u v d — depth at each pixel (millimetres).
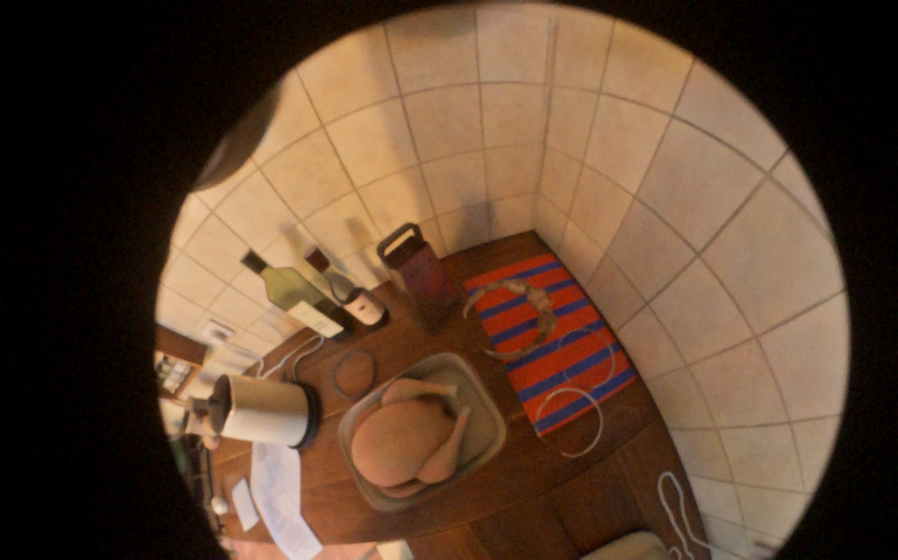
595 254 364
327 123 124
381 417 252
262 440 205
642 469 302
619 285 341
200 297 145
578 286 463
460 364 355
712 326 188
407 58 92
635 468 304
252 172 102
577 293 454
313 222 244
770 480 99
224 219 112
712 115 59
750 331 134
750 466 137
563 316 429
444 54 102
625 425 339
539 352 400
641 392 363
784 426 93
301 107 80
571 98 177
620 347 402
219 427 122
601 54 84
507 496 298
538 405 360
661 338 289
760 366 127
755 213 82
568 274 478
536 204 470
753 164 58
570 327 420
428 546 252
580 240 385
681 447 293
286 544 190
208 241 107
